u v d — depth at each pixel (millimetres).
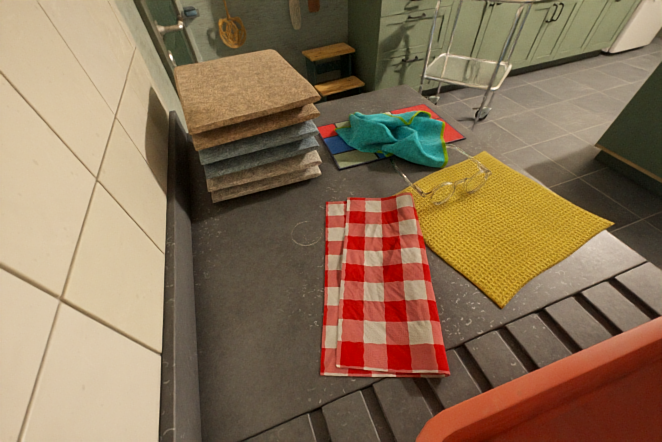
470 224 447
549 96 2532
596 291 364
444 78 1867
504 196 484
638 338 187
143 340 256
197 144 412
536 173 1865
